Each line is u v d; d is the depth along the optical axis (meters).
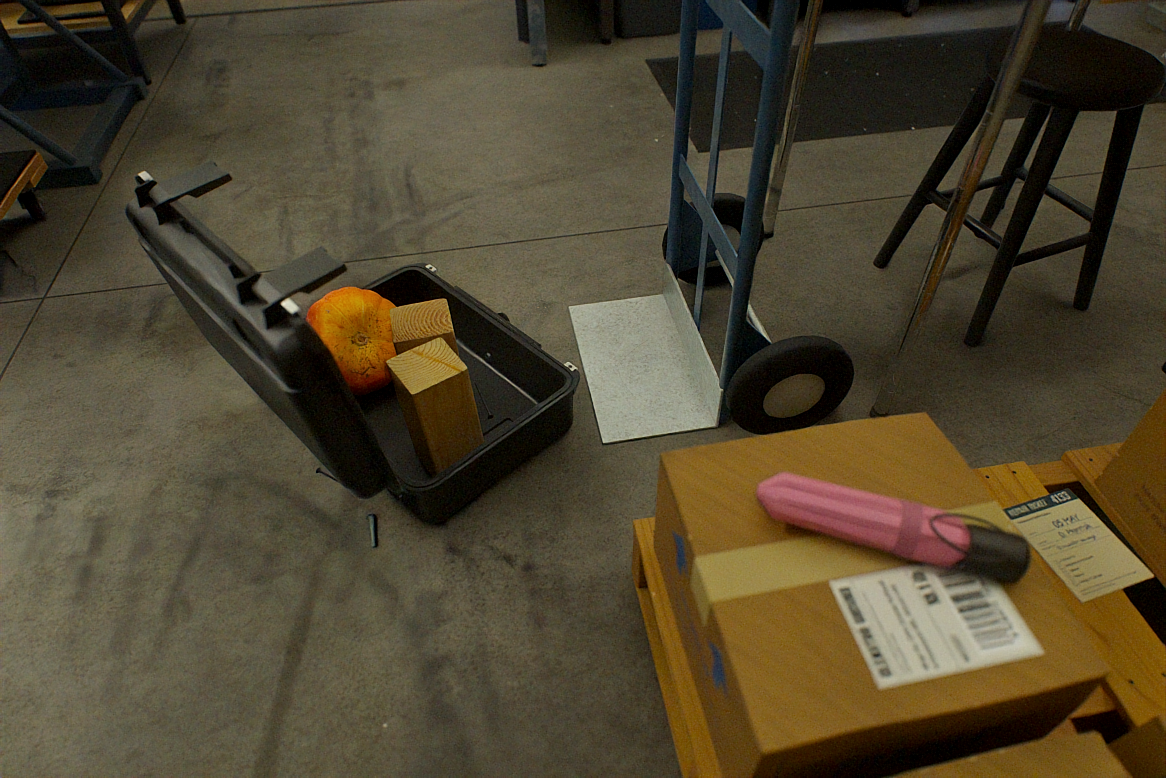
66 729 0.911
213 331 0.976
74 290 1.538
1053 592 0.680
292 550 1.085
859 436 0.817
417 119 2.058
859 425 0.828
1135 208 1.672
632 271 1.545
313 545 1.090
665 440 1.218
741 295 1.034
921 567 0.700
